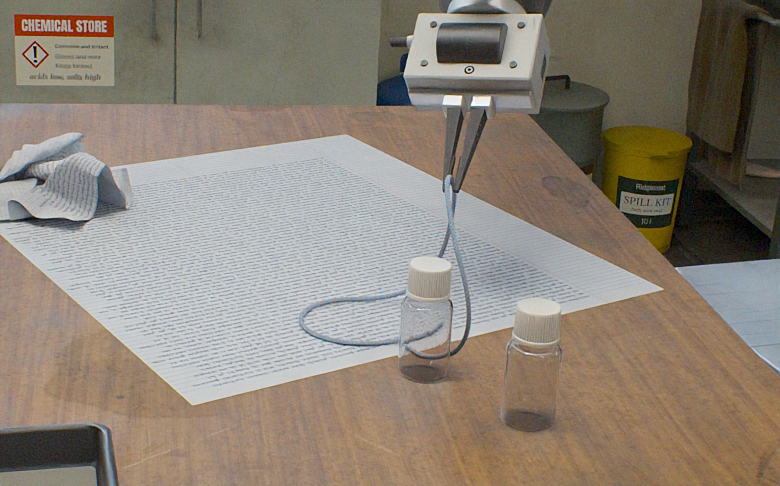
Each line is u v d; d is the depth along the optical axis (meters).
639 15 3.752
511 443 0.975
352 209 1.405
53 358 1.059
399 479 0.921
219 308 1.161
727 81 3.355
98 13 2.921
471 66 1.120
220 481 0.907
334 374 1.059
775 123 3.935
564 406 1.031
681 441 0.991
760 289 1.616
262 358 1.078
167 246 1.284
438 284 1.029
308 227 1.350
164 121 1.656
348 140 1.624
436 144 1.630
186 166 1.503
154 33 2.918
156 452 0.937
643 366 1.102
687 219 3.936
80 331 1.105
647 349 1.132
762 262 1.698
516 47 1.120
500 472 0.937
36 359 1.055
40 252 1.253
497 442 0.975
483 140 1.655
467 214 1.410
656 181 3.549
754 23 3.347
